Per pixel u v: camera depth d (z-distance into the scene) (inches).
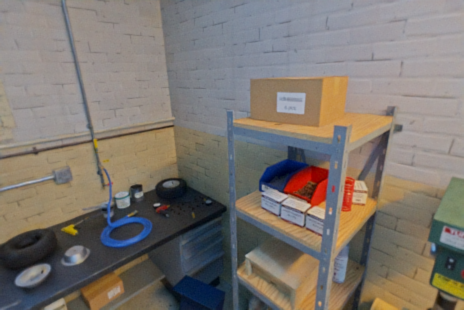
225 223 81.68
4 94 57.46
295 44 48.46
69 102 67.18
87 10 65.53
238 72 61.14
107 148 76.69
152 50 79.85
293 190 45.89
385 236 44.95
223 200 79.28
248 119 40.04
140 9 74.64
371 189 44.70
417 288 43.14
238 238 78.41
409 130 38.31
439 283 26.71
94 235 64.96
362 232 47.95
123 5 71.21
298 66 49.15
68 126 68.22
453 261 25.11
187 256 71.31
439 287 26.80
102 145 75.48
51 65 62.79
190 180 91.51
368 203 42.83
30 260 54.73
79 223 70.52
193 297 62.65
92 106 71.28
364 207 41.63
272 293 43.56
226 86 65.44
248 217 41.56
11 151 61.00
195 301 67.80
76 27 64.68
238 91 62.72
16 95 59.41
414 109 37.20
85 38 66.56
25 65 59.36
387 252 45.39
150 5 76.41
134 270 87.60
